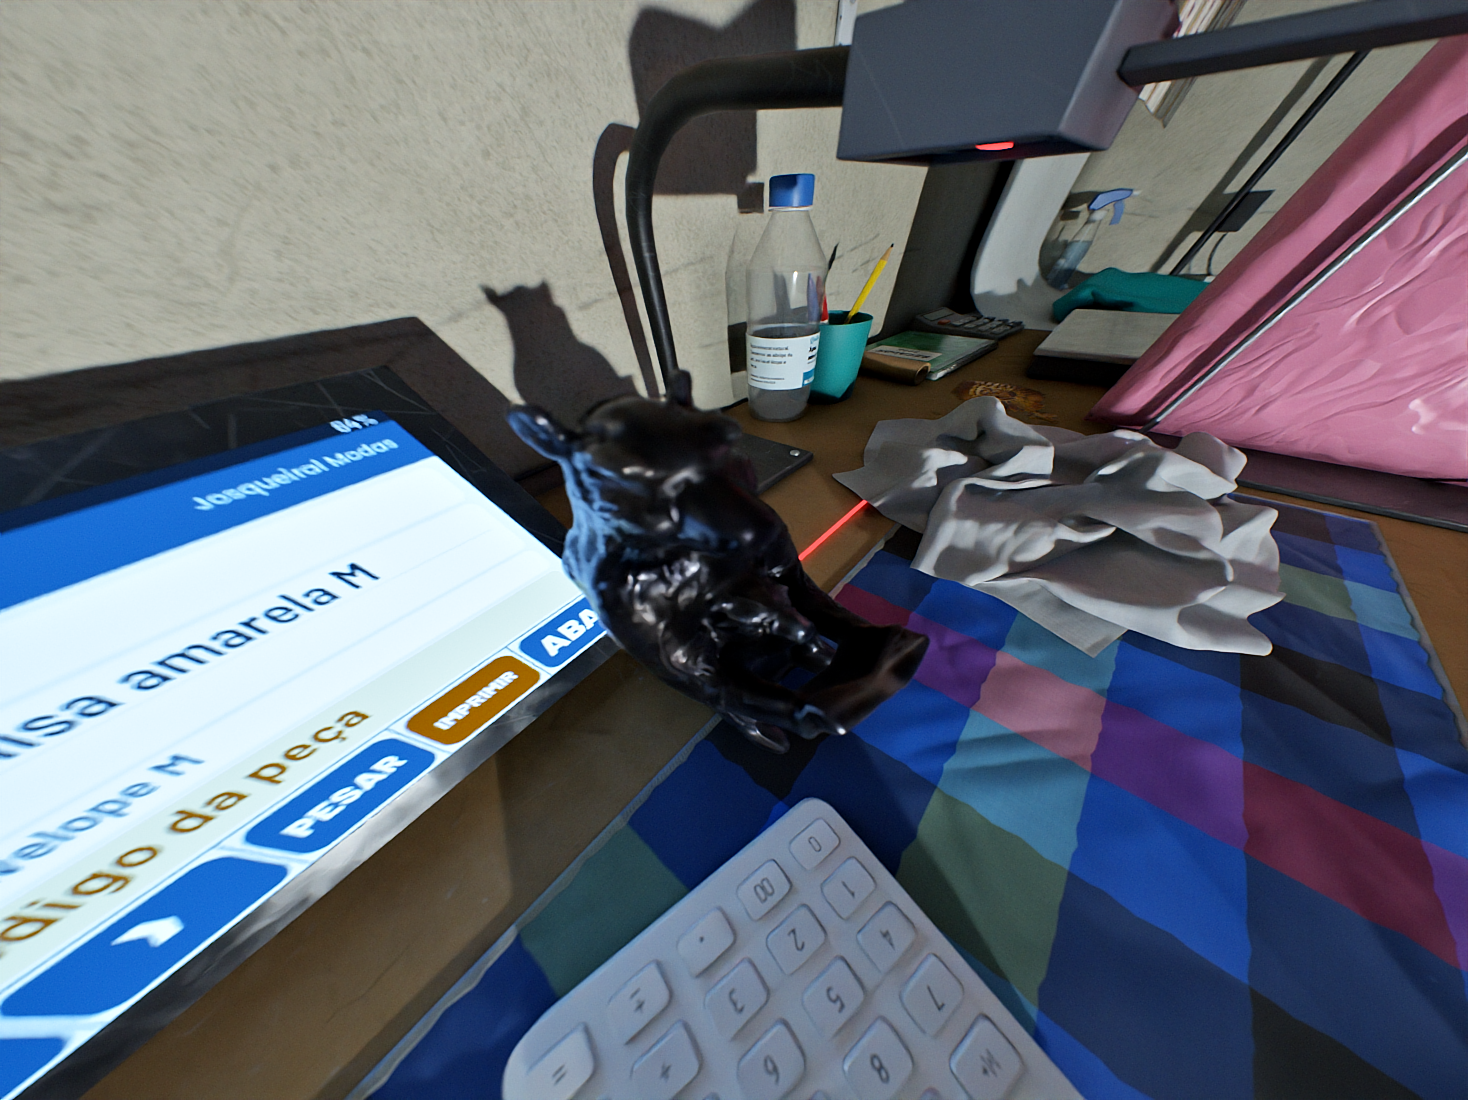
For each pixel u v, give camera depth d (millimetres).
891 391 435
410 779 125
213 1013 104
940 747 147
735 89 119
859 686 83
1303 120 668
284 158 141
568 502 288
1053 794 134
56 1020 85
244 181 138
